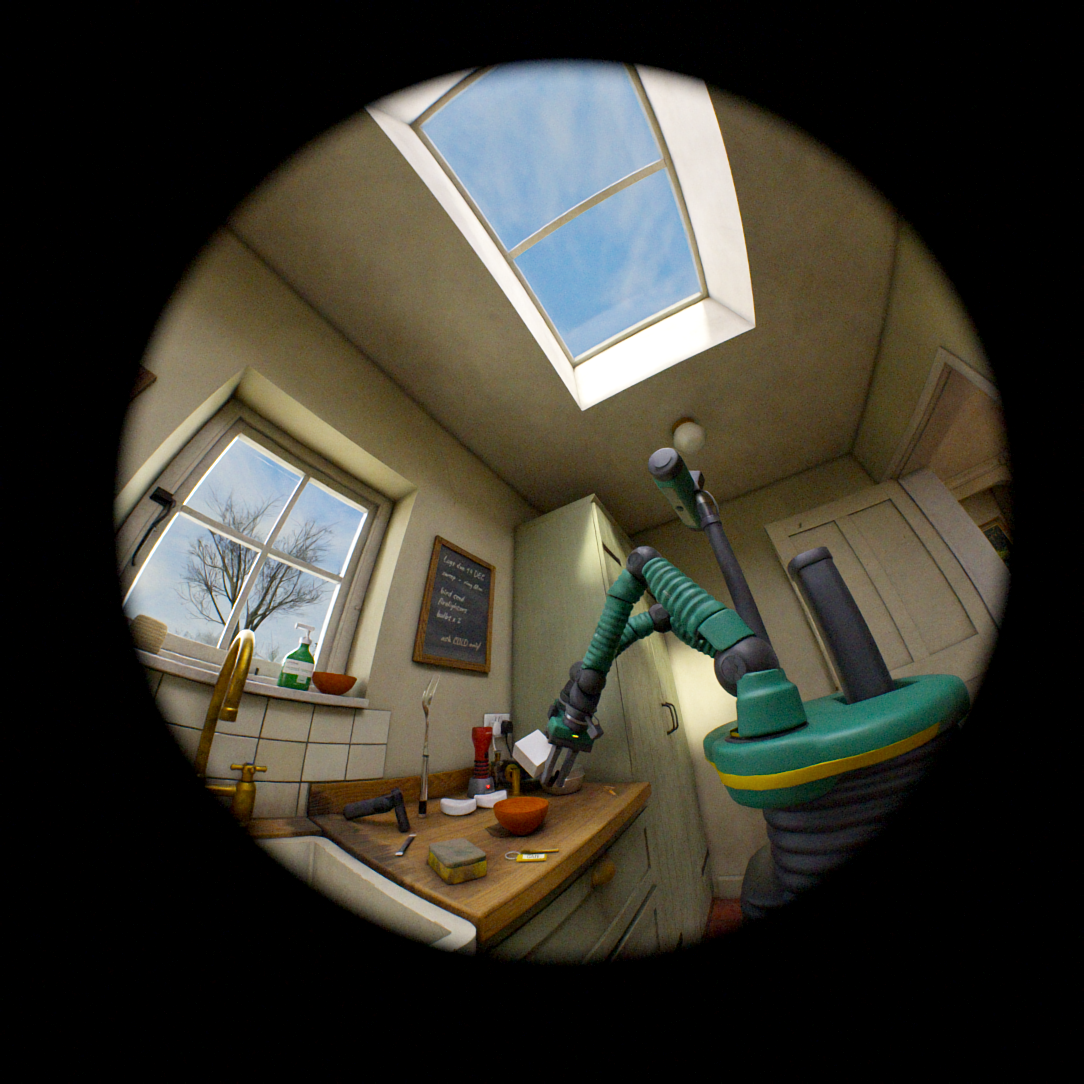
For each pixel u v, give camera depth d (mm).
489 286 933
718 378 1296
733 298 1144
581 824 485
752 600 619
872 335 1069
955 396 896
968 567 990
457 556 1173
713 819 1190
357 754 570
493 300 974
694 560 2033
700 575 1956
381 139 524
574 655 1100
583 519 1437
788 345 1150
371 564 989
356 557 960
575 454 1645
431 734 774
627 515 2179
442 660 908
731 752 336
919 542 1178
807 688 1302
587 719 588
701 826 1145
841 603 466
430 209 712
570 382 1429
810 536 1531
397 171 606
